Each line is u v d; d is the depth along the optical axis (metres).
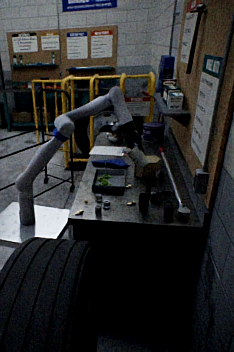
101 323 2.039
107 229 1.610
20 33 6.450
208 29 1.556
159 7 4.788
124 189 1.849
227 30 1.253
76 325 0.752
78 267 0.870
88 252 1.020
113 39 6.146
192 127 1.802
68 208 3.474
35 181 4.224
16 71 6.829
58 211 1.985
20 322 0.724
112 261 1.702
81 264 0.906
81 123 4.461
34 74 6.777
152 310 1.809
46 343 0.688
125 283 1.756
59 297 0.772
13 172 4.571
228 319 1.136
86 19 6.103
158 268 1.659
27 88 6.477
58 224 1.840
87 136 4.555
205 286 1.453
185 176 1.892
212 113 1.384
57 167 4.670
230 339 1.114
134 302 1.809
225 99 1.218
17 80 6.916
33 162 1.650
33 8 6.205
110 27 6.061
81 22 6.145
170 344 1.870
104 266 1.731
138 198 1.734
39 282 0.811
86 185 1.930
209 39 1.522
